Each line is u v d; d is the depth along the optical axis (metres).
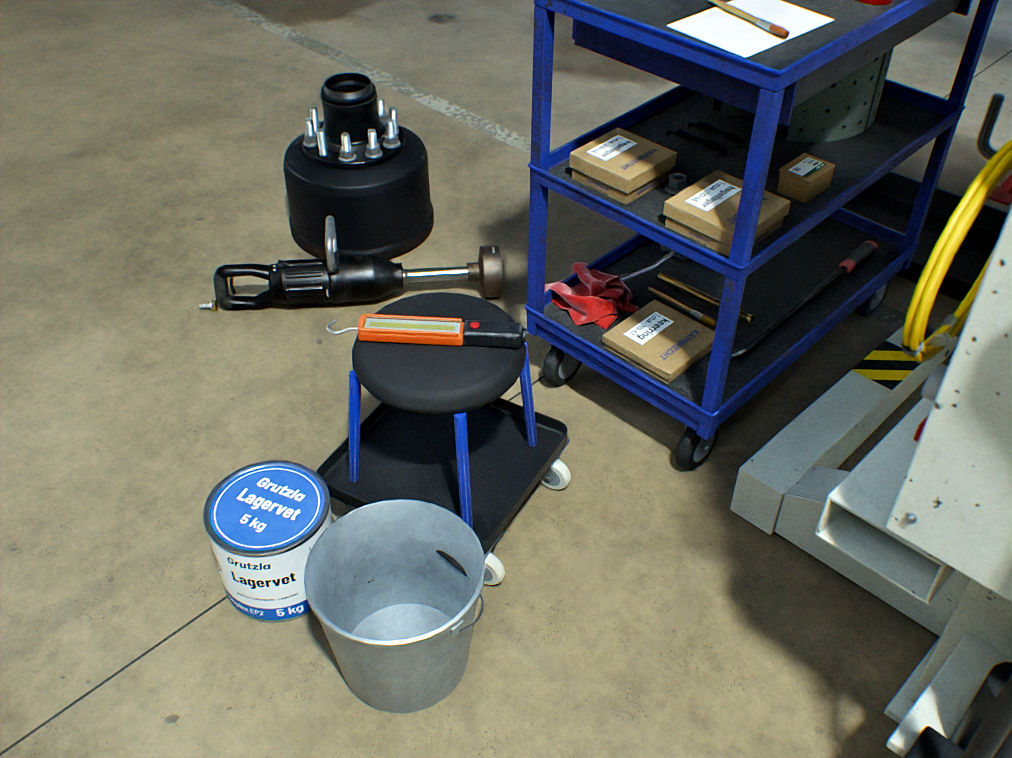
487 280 2.500
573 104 3.424
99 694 1.721
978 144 1.008
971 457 1.068
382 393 1.696
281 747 1.648
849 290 2.277
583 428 2.221
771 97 1.493
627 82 3.557
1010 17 4.022
